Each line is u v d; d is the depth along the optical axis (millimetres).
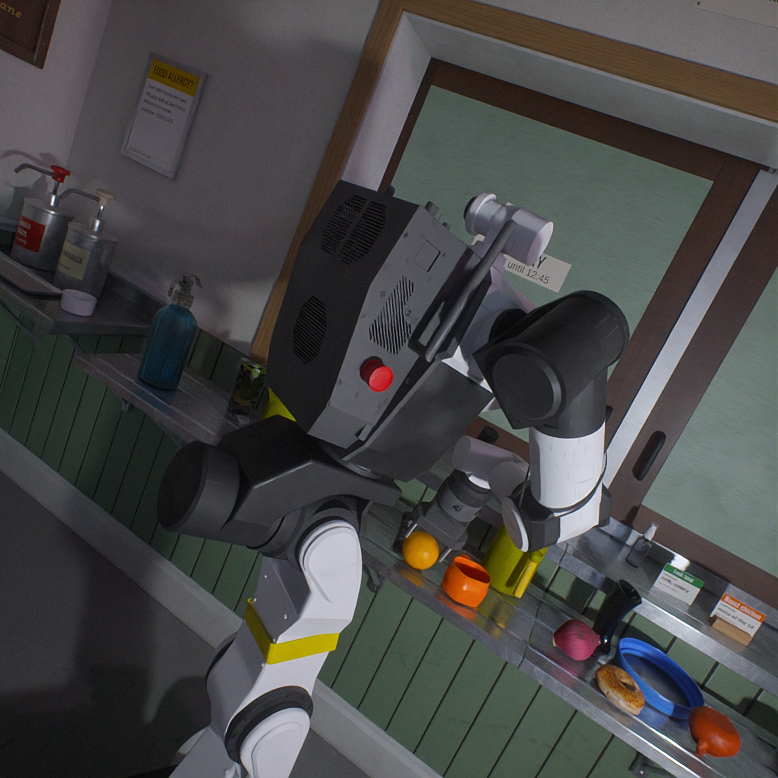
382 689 1563
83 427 1952
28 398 2050
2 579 1659
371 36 1471
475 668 1459
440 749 1507
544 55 1329
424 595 1093
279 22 1591
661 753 945
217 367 1724
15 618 1559
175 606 1814
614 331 597
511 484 881
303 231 1575
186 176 1740
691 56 1216
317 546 721
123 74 1816
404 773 1533
